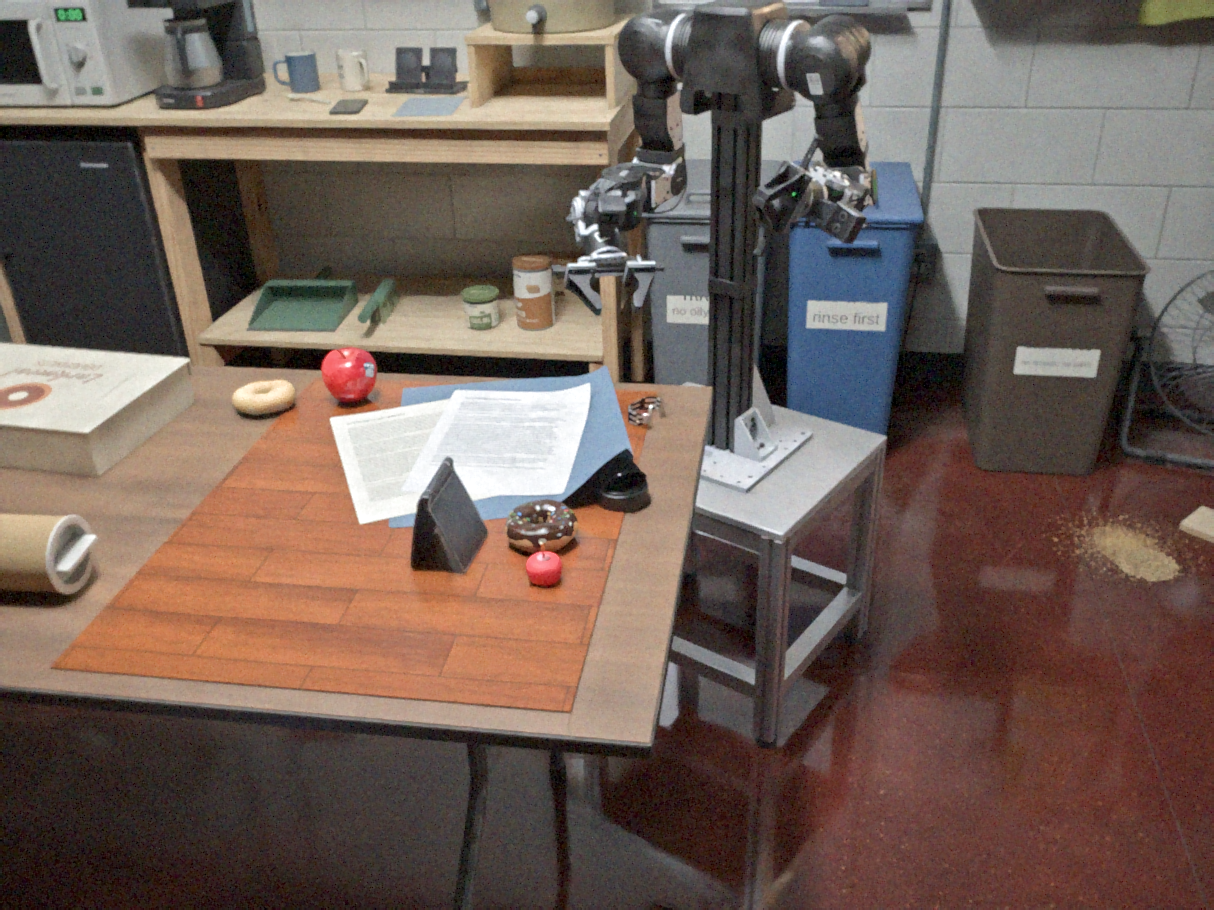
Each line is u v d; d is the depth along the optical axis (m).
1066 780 1.924
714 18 1.633
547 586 1.209
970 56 2.890
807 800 1.901
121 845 1.855
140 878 1.794
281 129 2.700
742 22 1.609
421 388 1.664
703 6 1.641
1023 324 2.646
